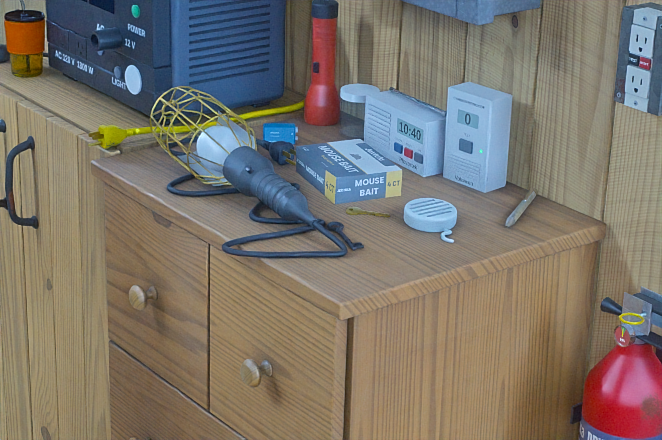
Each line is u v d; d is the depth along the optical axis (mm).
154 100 2187
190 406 2019
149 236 2012
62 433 2437
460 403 1878
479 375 1883
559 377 1983
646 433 1829
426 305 1785
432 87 2147
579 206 1966
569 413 2020
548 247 1869
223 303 1898
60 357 2384
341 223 1885
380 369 1771
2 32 3203
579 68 1916
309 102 2240
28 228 2380
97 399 2311
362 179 1958
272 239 1844
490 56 2040
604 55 1879
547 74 1963
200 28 2188
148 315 2059
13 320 2498
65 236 2283
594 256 1949
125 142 2152
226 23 2213
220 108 2256
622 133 1881
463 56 2086
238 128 2029
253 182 1907
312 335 1755
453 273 1779
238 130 2031
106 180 2055
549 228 1903
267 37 2265
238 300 1868
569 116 1947
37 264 2381
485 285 1838
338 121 2260
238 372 1903
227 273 1875
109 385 2269
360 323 1727
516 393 1939
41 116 2264
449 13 1916
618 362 1832
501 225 1907
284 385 1825
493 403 1917
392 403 1802
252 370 1819
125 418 2177
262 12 2246
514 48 2001
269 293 1809
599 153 1919
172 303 2000
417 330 1789
